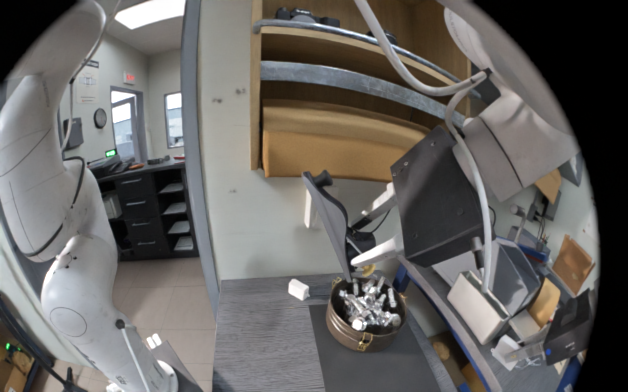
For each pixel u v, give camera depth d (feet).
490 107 0.263
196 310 5.293
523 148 0.211
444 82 0.768
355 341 1.499
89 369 3.381
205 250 2.066
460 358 3.148
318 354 1.552
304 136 1.106
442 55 0.798
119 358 0.745
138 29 4.147
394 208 2.066
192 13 0.809
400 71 0.204
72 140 4.114
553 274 1.380
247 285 2.229
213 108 1.383
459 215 0.432
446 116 0.304
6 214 0.282
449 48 0.690
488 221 0.292
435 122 1.207
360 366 1.441
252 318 1.866
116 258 0.892
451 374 2.906
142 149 9.995
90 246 0.707
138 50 6.126
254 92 0.858
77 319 0.528
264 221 2.010
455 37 0.177
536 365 0.704
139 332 4.527
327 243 2.229
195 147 1.512
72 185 0.501
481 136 0.307
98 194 0.746
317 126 1.084
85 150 5.086
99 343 0.641
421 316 3.395
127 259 6.973
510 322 0.928
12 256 1.646
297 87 1.319
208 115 1.410
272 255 2.238
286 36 0.682
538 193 2.052
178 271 6.614
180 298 5.618
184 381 1.217
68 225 0.492
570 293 0.958
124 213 5.807
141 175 5.261
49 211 0.399
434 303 1.771
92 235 0.770
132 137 9.357
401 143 1.154
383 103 1.403
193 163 1.585
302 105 1.068
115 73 5.262
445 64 0.825
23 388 1.778
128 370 0.799
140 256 6.985
